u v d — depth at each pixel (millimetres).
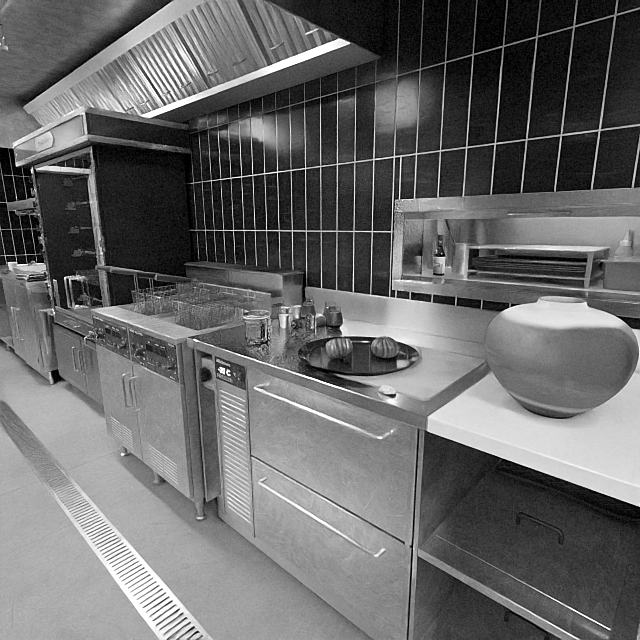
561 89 1303
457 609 1306
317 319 1863
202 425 1820
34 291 3429
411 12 1580
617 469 776
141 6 2076
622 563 1050
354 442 1212
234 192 2481
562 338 863
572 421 965
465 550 1095
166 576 1647
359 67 1771
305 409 1269
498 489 1345
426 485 1102
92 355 2903
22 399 3339
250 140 2308
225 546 1799
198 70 2161
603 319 892
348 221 1948
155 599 1550
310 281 2182
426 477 1094
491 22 1403
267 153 2235
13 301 3787
